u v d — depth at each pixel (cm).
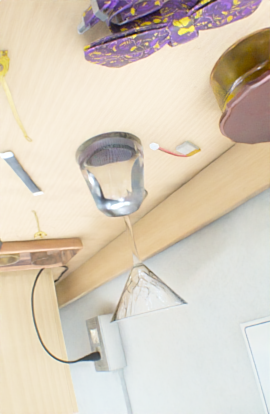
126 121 32.7
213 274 48.5
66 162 37.2
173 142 38.6
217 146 42.0
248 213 43.2
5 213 45.7
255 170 39.5
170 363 57.0
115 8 19.2
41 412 64.2
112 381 75.5
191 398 52.0
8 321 69.4
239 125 28.1
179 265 55.1
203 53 26.1
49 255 67.7
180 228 51.5
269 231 40.4
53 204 46.8
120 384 69.7
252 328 42.0
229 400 45.0
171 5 20.0
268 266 40.4
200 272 50.9
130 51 20.1
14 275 74.4
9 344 67.4
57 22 20.3
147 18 20.8
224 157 43.8
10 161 33.2
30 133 30.7
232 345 45.1
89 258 80.2
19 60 22.5
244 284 43.6
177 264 55.6
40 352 69.9
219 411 46.5
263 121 28.3
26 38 20.9
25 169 36.4
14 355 66.9
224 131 28.5
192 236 52.5
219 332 47.3
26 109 27.5
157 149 39.3
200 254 50.9
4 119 27.9
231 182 42.8
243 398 42.8
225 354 46.1
